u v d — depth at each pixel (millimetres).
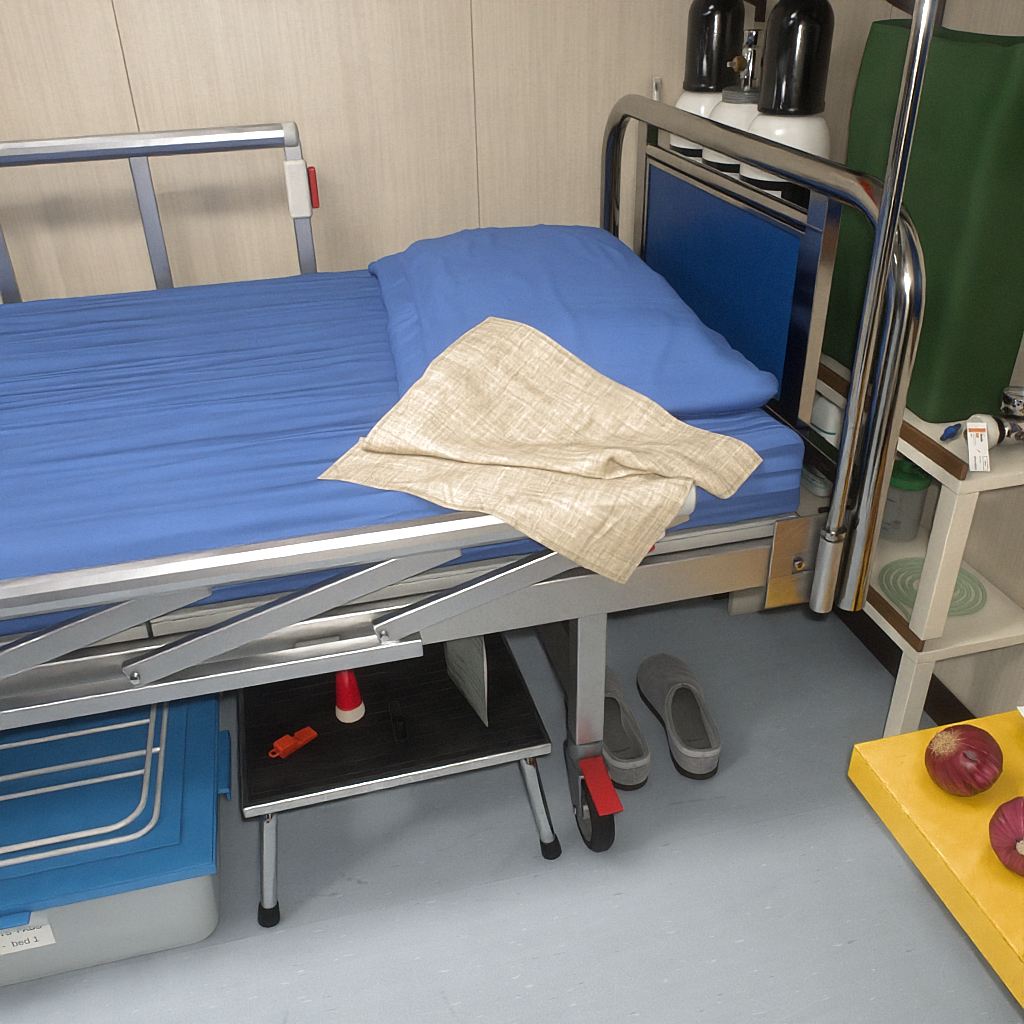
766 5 1767
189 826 1210
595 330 1153
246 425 1162
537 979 1199
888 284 990
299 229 1707
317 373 1296
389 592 1053
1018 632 1293
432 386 1095
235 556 929
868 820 1400
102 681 986
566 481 1027
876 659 1711
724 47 1693
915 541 1494
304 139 1731
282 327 1465
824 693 1638
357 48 1680
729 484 1059
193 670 997
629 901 1293
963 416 1263
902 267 973
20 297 1654
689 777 1474
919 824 1038
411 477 1033
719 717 1594
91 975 1221
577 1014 1158
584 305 1197
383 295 1475
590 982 1194
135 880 1142
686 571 1121
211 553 928
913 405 1282
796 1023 1141
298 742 1255
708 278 1433
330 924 1275
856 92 1309
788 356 1229
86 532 955
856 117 1315
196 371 1319
